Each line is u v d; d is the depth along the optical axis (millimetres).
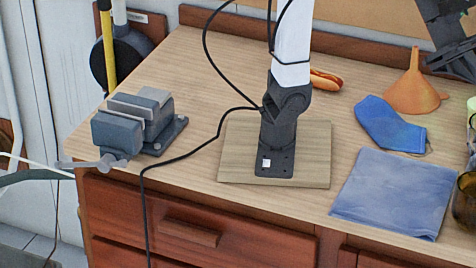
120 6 1975
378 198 1457
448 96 1723
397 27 1768
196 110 1693
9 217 2729
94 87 2246
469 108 1595
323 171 1501
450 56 1451
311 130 1605
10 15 2224
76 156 1614
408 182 1493
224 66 1833
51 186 2554
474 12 1681
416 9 1728
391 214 1421
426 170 1512
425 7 1472
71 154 1617
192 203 1574
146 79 1791
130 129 1469
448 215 1428
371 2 1760
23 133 2469
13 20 2229
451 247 1367
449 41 1459
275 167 1495
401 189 1477
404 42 1797
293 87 1460
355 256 1463
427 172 1510
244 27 1920
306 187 1491
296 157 1535
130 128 1470
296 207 1455
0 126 2484
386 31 1784
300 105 1477
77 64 2225
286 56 1429
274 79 1501
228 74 1805
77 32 2161
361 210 1429
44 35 2214
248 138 1585
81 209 1731
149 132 1559
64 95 2310
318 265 1542
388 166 1525
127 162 1516
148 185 1608
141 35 2040
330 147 1561
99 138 1508
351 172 1517
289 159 1514
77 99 2298
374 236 1420
